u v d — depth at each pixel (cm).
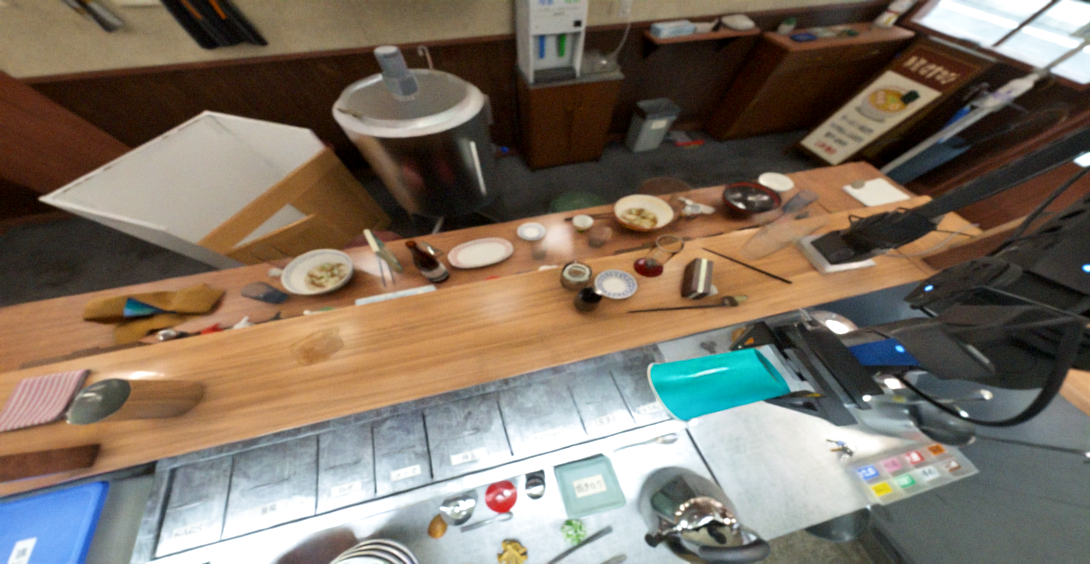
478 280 98.7
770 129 267.3
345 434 62.7
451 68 181.7
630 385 68.2
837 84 236.6
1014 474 73.7
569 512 61.0
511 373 61.0
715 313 68.4
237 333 65.6
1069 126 170.1
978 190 49.3
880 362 25.4
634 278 73.5
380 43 161.7
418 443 61.8
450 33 164.7
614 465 72.4
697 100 248.6
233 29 141.4
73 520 54.3
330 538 65.1
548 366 61.9
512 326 66.6
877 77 199.7
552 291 71.5
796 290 71.7
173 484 58.0
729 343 89.1
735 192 116.2
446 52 173.0
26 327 89.5
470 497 64.1
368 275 99.7
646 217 109.3
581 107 195.9
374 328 66.3
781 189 118.9
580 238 108.5
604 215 114.7
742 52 216.5
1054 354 19.6
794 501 68.7
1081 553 67.8
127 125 170.8
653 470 71.9
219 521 55.0
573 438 62.4
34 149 171.4
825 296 70.9
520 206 225.6
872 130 208.7
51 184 192.2
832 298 70.6
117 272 192.8
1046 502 70.2
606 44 189.4
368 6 146.5
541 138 215.8
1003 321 20.6
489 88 198.8
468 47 173.2
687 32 180.1
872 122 207.6
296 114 186.2
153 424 55.9
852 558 119.4
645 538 56.2
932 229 56.5
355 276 99.4
